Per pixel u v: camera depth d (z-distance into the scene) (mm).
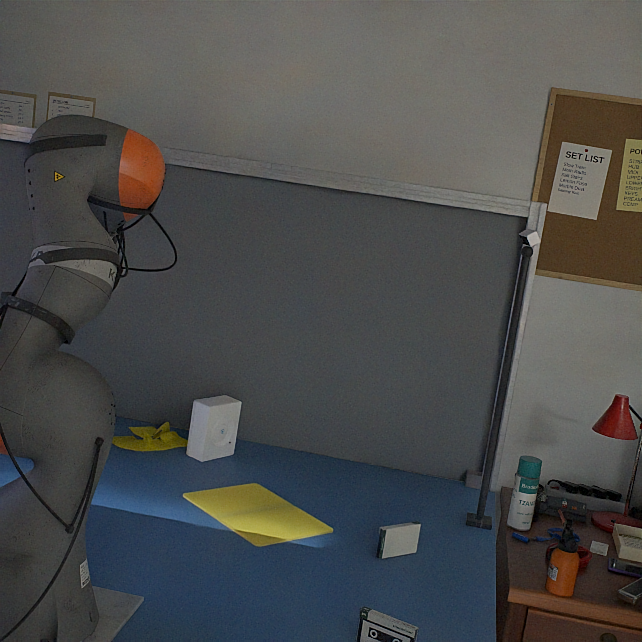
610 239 2987
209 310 2651
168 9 3086
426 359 2572
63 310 1526
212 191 2597
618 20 2894
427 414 2595
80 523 1396
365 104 3042
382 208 2529
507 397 2512
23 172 2678
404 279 2549
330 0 3008
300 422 2658
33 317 1507
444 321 2549
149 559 1893
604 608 2347
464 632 1780
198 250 2629
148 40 3112
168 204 2623
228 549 1988
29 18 3158
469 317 2536
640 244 2976
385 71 3017
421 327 2561
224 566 1909
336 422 2641
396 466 2632
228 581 1848
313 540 2091
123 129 1630
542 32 2931
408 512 2331
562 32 2922
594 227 2988
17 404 1448
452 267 2523
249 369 2658
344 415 2634
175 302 2663
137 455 2456
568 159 2966
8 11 3164
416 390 2590
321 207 2555
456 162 3029
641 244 2976
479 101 2990
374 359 2596
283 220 2578
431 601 1885
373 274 2560
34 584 1490
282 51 3054
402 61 3005
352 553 2053
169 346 2686
